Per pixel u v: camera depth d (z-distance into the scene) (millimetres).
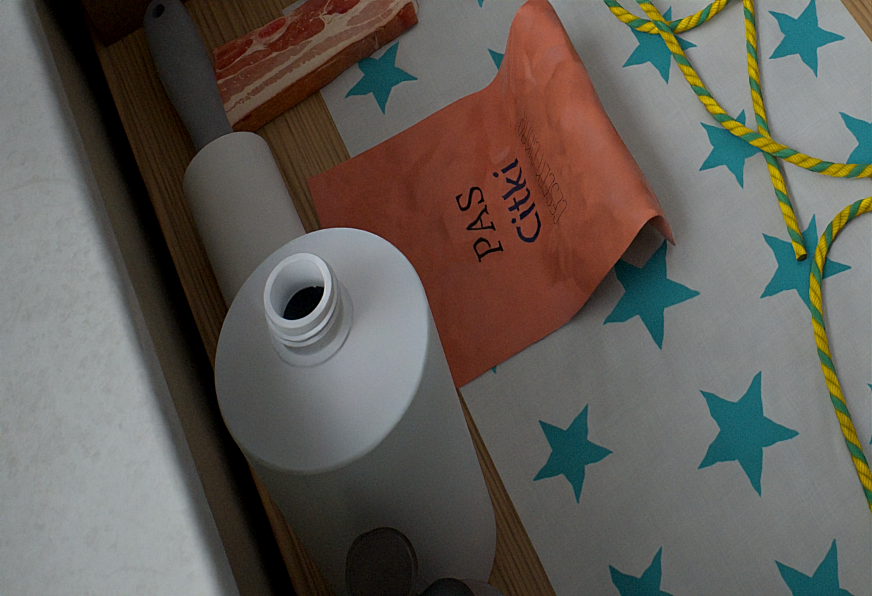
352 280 462
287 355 443
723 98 762
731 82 768
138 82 768
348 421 444
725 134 749
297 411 442
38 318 378
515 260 705
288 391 443
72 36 825
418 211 721
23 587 339
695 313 691
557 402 666
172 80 727
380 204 722
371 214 719
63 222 394
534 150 717
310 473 441
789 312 692
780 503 639
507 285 696
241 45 763
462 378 671
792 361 678
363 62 775
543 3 734
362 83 767
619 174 675
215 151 682
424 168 734
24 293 382
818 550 628
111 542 345
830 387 664
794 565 624
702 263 707
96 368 370
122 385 367
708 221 720
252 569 614
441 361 490
